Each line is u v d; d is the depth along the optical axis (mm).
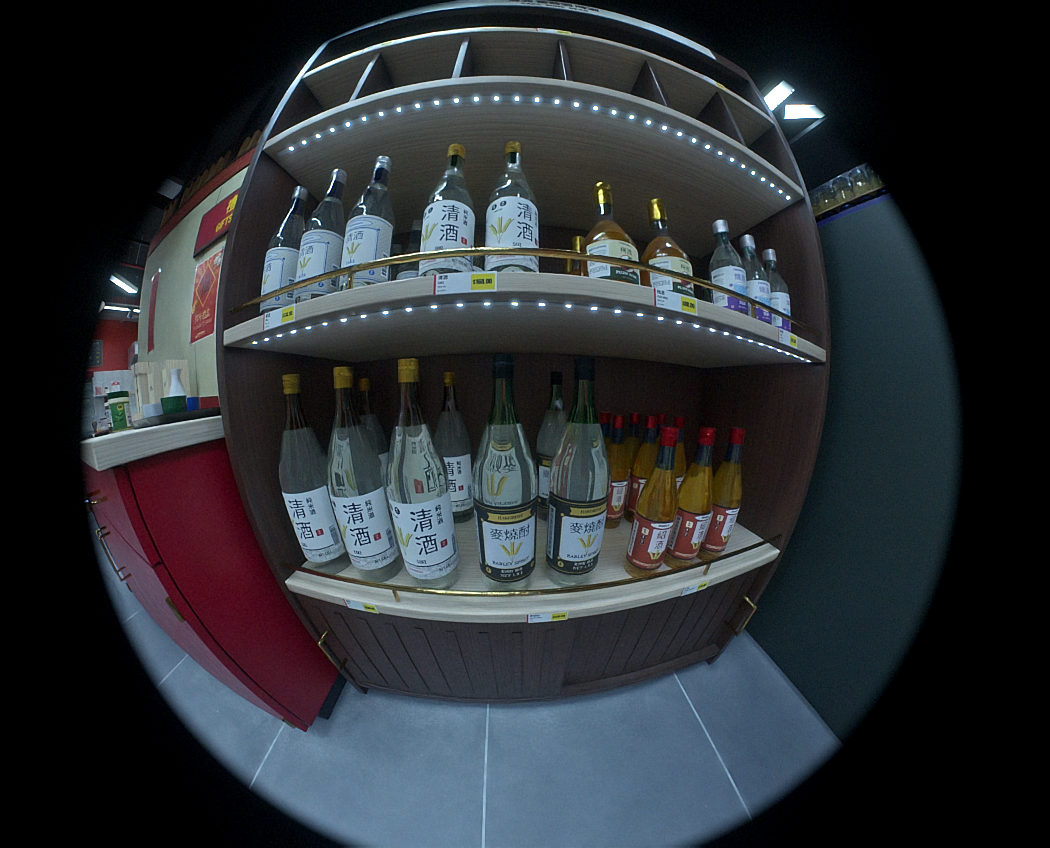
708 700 347
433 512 316
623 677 436
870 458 235
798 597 371
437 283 205
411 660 346
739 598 409
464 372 593
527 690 395
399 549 391
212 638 131
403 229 471
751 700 290
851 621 188
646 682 460
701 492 336
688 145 188
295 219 205
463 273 204
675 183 287
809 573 359
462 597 338
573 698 449
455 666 355
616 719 370
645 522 346
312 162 183
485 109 174
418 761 255
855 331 241
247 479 246
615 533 520
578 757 286
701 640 437
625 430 654
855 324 236
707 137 158
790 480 344
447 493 343
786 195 186
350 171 240
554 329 356
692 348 390
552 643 341
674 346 397
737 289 251
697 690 388
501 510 303
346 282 225
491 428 308
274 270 207
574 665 406
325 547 326
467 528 552
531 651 348
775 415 386
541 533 536
